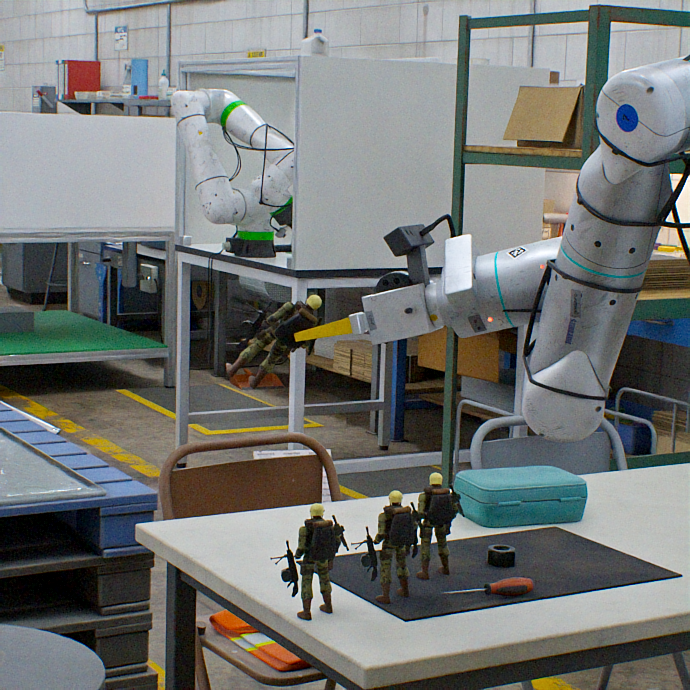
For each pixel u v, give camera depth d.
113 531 3.475
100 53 11.840
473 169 5.540
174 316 8.031
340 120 5.253
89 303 10.222
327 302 8.913
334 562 2.373
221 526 2.576
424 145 5.427
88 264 10.173
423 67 5.381
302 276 5.273
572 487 2.658
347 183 5.300
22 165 7.502
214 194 5.531
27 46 13.323
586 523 2.668
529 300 1.908
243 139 5.676
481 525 2.625
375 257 5.394
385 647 2.006
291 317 2.021
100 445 6.669
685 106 1.623
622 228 1.719
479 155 4.298
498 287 1.914
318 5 8.846
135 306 10.182
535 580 2.311
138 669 3.559
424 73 5.386
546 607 2.194
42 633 2.470
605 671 3.515
